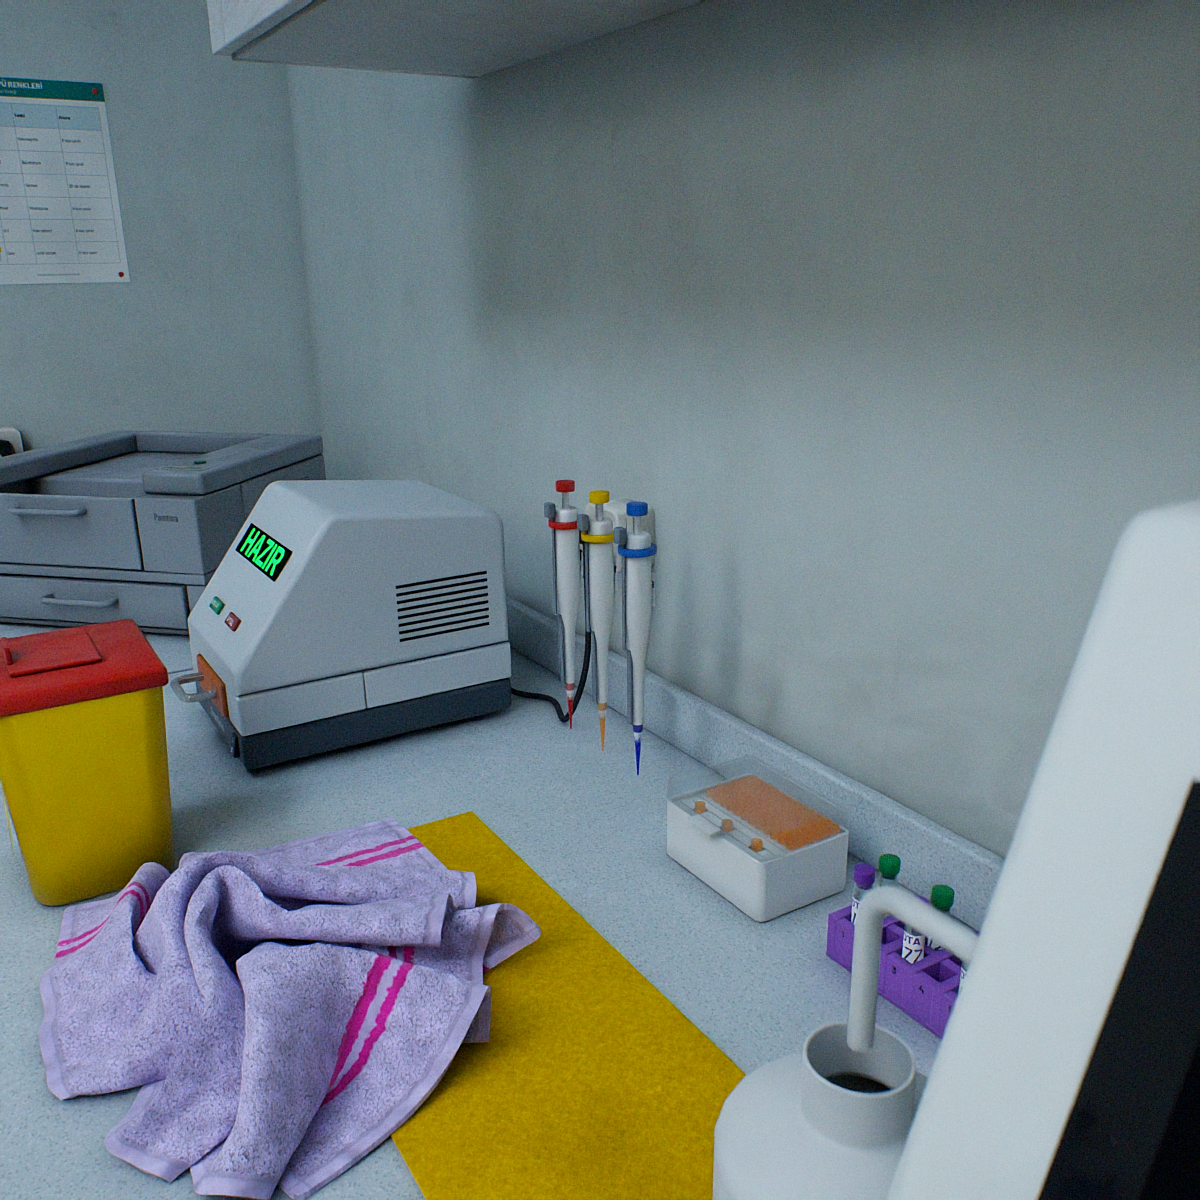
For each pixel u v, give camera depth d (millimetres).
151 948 742
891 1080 350
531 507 1362
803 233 876
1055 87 670
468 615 1145
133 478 1555
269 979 638
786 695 996
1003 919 203
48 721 805
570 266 1186
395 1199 585
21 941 814
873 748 909
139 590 1461
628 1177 592
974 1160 199
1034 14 673
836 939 771
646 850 927
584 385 1204
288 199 1910
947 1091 206
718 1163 343
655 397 1091
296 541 1067
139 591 1461
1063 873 195
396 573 1090
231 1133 579
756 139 903
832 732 950
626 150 1061
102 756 834
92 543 1460
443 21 988
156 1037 662
